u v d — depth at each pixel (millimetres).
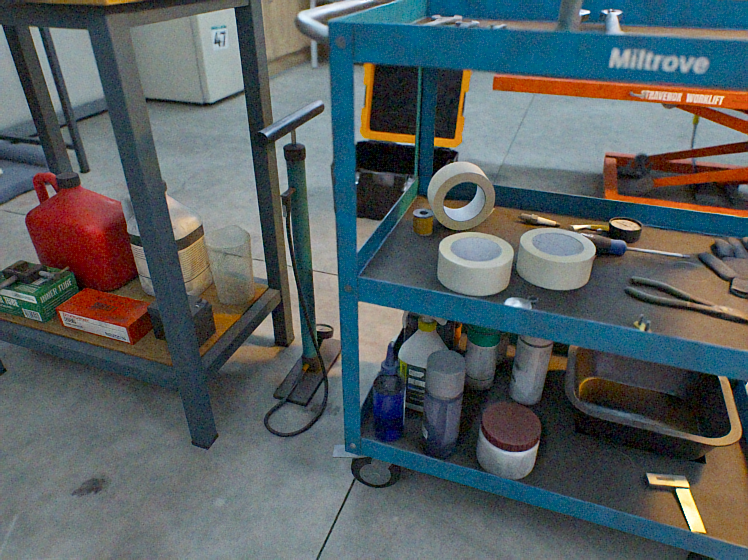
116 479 1119
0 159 2563
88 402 1304
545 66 581
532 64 585
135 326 1182
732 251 934
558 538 1007
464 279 828
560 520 1038
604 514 877
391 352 948
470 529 1022
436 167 2297
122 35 764
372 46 633
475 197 1043
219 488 1100
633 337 704
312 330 1253
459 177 966
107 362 1157
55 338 1215
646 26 880
